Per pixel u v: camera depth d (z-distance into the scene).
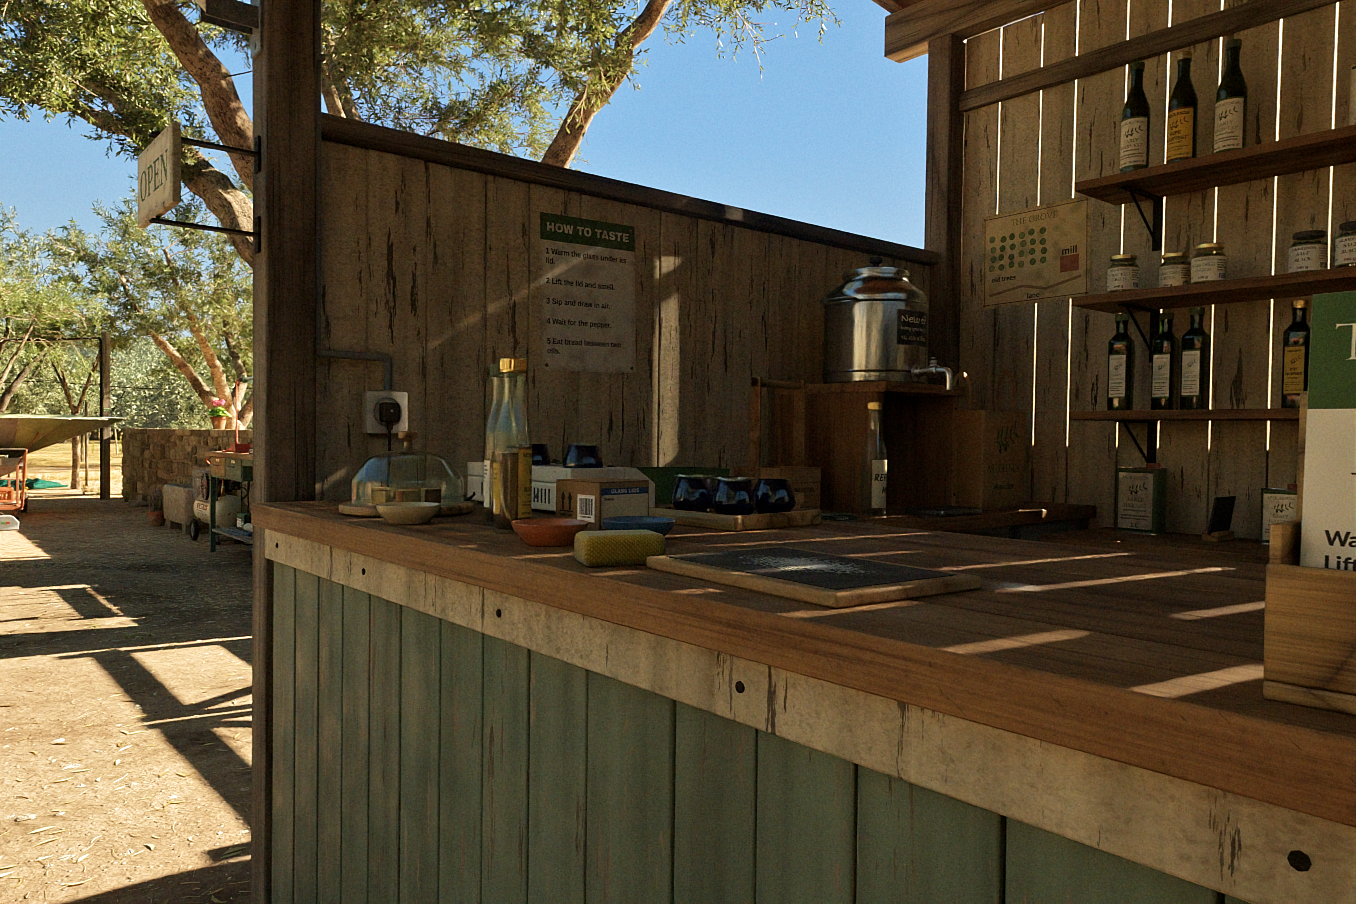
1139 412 2.436
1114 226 2.727
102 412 13.866
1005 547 1.146
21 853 2.350
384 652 1.335
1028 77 2.898
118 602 5.714
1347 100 2.297
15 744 3.152
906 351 2.420
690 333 2.450
